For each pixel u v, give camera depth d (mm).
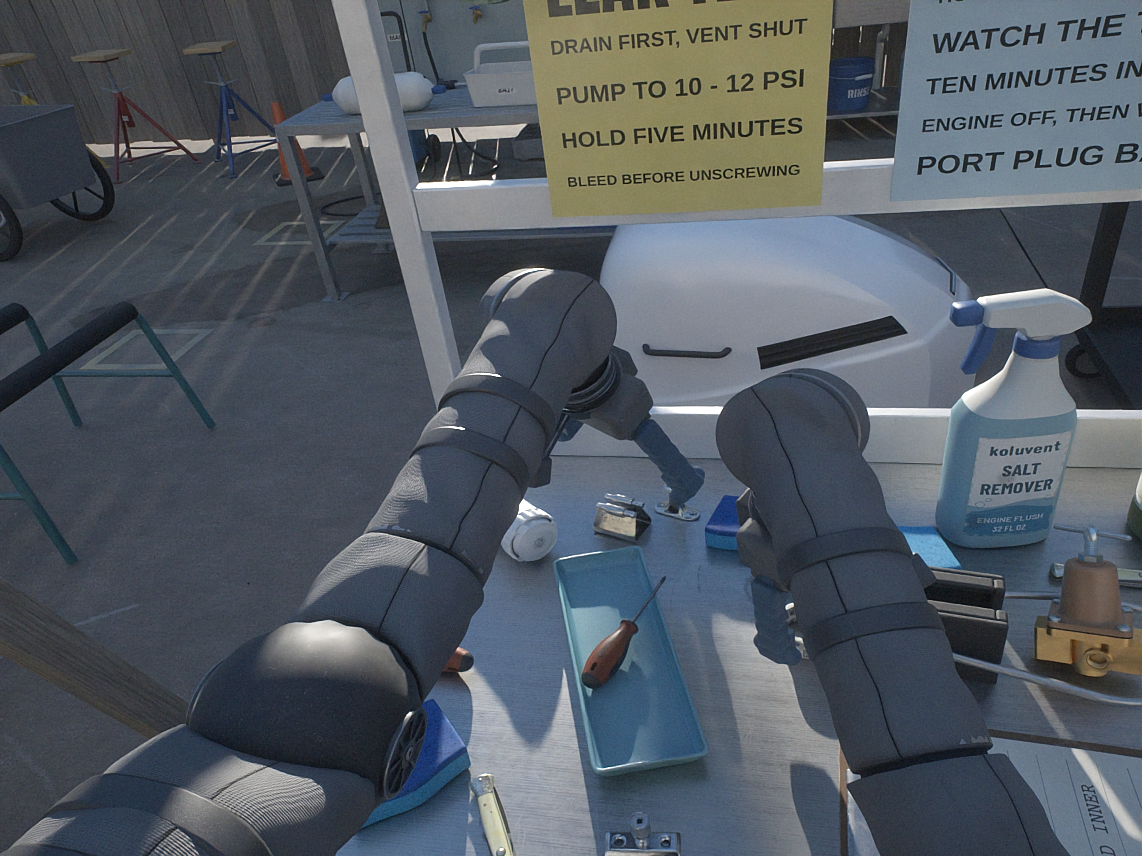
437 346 1035
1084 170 802
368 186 3953
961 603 781
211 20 5836
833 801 672
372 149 907
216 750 359
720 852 647
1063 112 778
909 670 478
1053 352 775
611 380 693
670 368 2170
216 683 390
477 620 873
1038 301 752
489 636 852
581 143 866
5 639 1213
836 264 2005
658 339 2134
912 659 480
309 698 374
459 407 541
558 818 683
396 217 947
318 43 5791
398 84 3192
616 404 692
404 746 397
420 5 5296
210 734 375
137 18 5923
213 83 5525
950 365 2106
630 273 2081
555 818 683
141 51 6048
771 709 748
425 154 5330
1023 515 858
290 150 3323
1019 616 809
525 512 918
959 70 772
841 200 855
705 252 2014
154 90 6191
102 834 292
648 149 858
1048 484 839
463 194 922
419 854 671
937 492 971
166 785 315
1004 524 864
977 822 429
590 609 863
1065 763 677
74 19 6009
